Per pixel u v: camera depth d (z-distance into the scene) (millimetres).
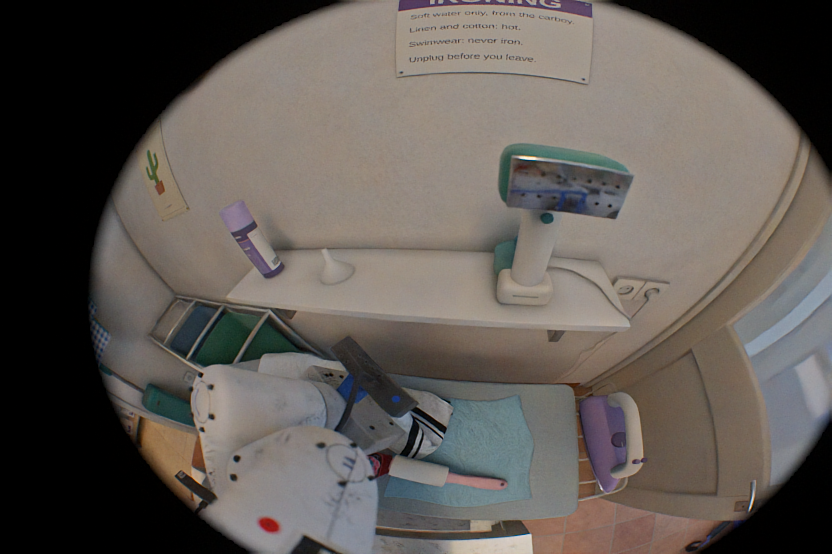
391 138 279
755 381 311
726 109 126
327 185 346
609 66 145
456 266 432
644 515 583
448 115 249
